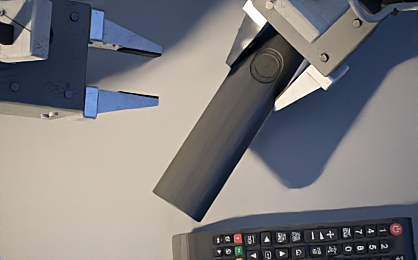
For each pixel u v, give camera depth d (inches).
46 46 22.90
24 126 31.57
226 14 32.54
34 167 31.28
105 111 27.33
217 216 31.03
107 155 31.40
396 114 31.87
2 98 25.08
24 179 31.19
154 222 30.95
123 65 32.08
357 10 23.41
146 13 32.50
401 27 32.54
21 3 22.85
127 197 31.11
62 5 26.10
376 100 31.96
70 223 30.90
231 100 29.45
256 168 31.39
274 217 31.05
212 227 30.94
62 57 25.99
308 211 31.11
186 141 29.47
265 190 31.24
